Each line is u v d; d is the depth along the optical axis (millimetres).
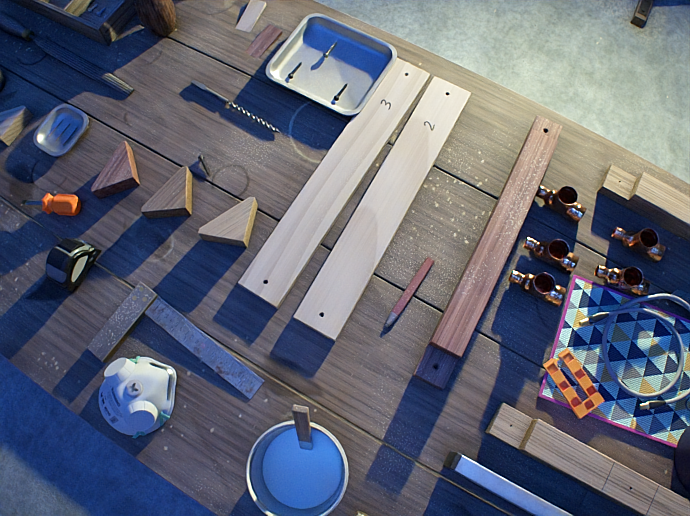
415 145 837
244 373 744
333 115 877
